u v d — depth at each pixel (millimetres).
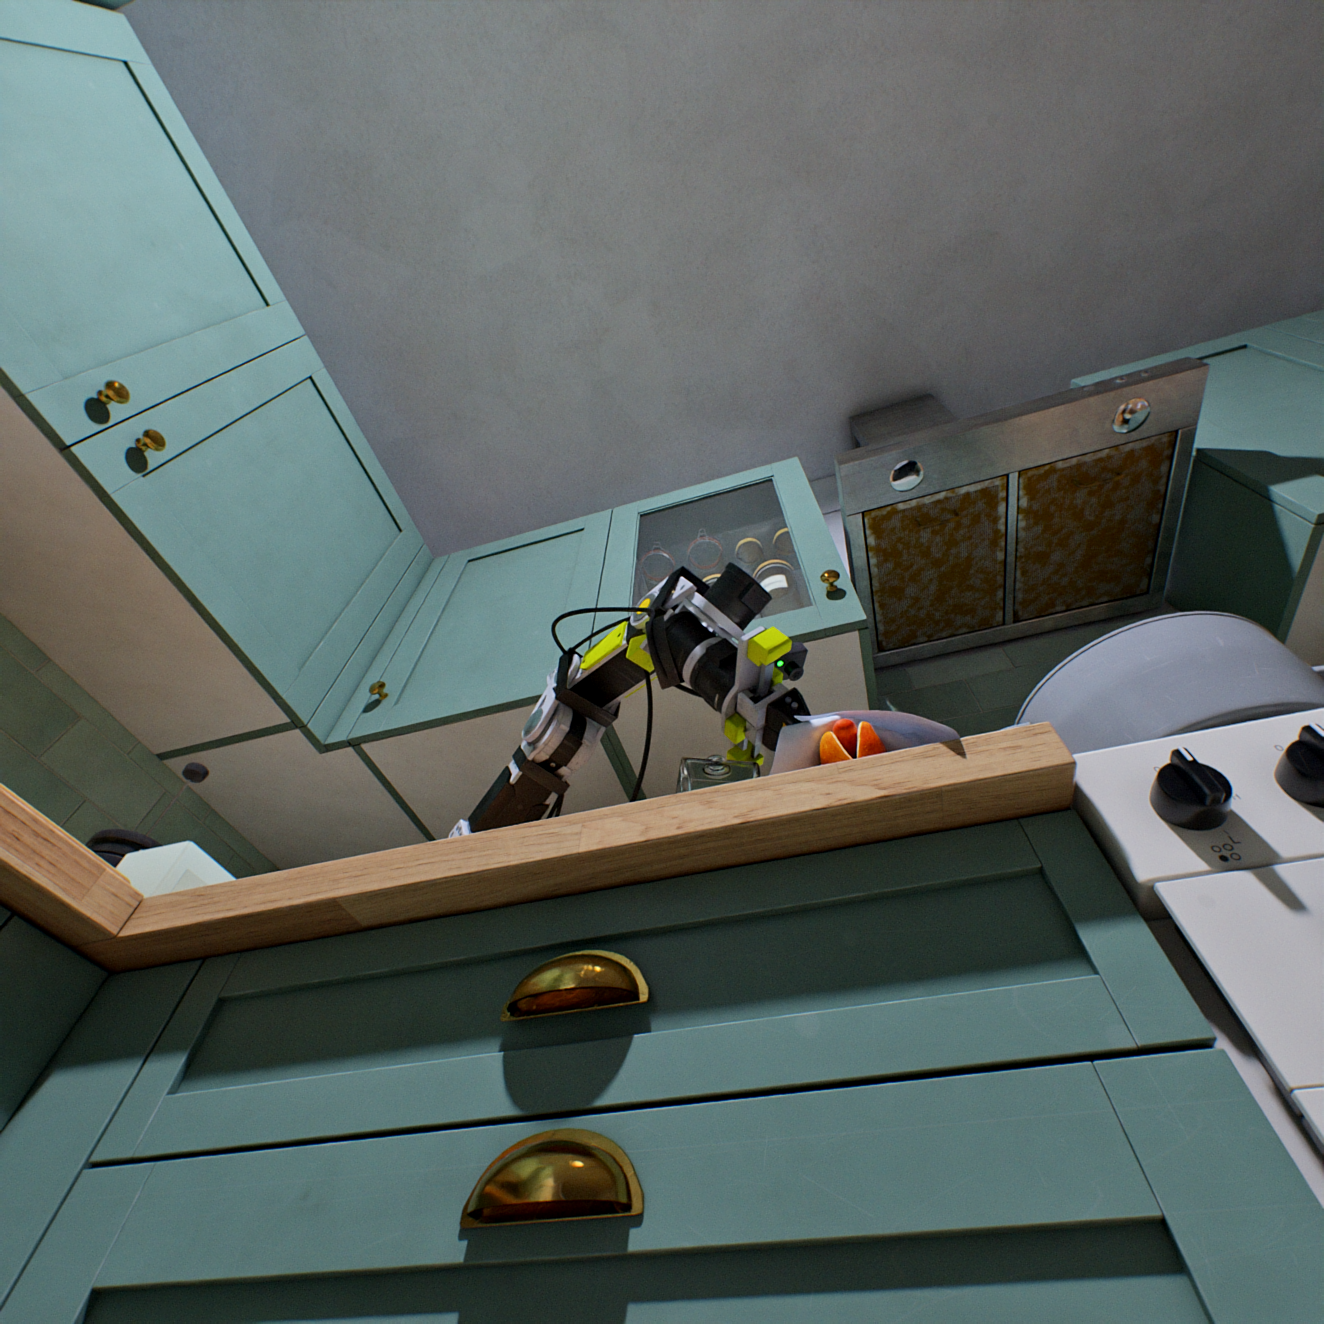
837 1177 316
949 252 1678
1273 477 1020
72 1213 411
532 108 1509
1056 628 1342
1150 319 1770
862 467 1137
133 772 1187
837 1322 284
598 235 1659
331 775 1268
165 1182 409
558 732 742
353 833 1376
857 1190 310
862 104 1502
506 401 1908
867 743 478
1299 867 344
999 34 1430
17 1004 496
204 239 1221
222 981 521
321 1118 412
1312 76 1470
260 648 1124
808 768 466
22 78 939
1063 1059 329
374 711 1257
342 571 1402
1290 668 507
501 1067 404
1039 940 378
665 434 1964
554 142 1546
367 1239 353
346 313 1769
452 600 1563
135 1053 492
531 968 460
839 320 1775
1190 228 1644
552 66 1465
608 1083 379
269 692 1141
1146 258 1684
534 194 1608
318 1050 458
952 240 1662
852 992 386
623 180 1590
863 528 1209
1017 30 1426
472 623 1441
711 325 1783
